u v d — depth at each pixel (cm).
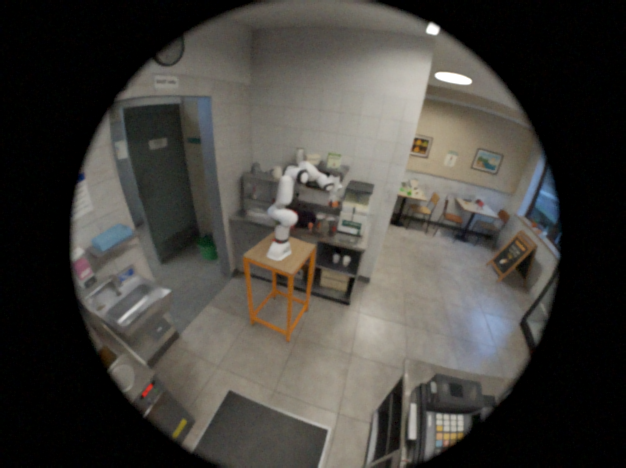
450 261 361.3
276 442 136.4
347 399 168.1
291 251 184.1
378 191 230.6
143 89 110.2
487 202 422.8
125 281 132.4
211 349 192.3
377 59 171.6
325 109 205.7
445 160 411.6
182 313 221.3
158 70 114.2
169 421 101.7
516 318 255.3
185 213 306.0
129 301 128.8
